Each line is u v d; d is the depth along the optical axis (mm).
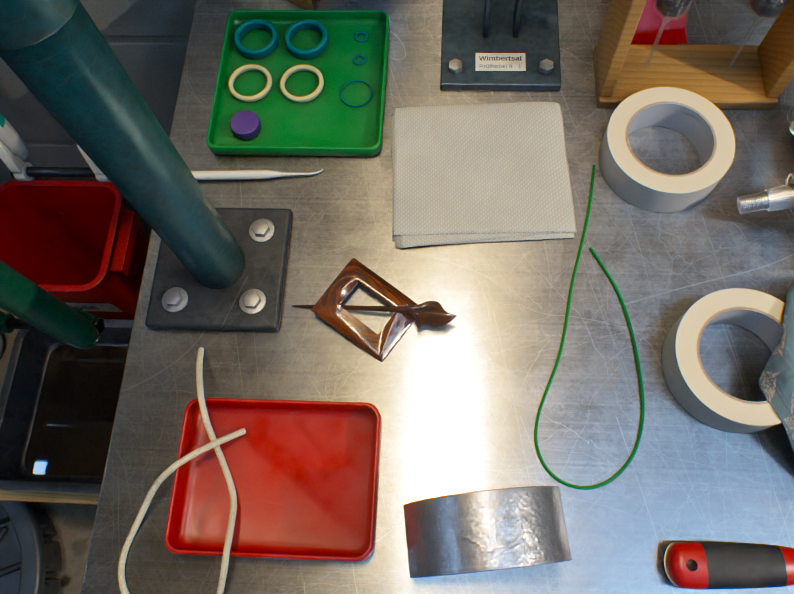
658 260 604
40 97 353
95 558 534
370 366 580
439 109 663
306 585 520
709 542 503
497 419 560
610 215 622
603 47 640
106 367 1215
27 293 755
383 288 591
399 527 533
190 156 664
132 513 545
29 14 296
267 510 538
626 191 614
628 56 670
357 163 653
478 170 637
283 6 727
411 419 562
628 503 532
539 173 633
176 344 595
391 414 565
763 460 539
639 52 671
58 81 339
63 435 1174
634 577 513
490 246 616
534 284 601
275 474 548
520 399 565
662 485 536
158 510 545
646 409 557
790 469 536
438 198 628
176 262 612
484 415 561
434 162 642
